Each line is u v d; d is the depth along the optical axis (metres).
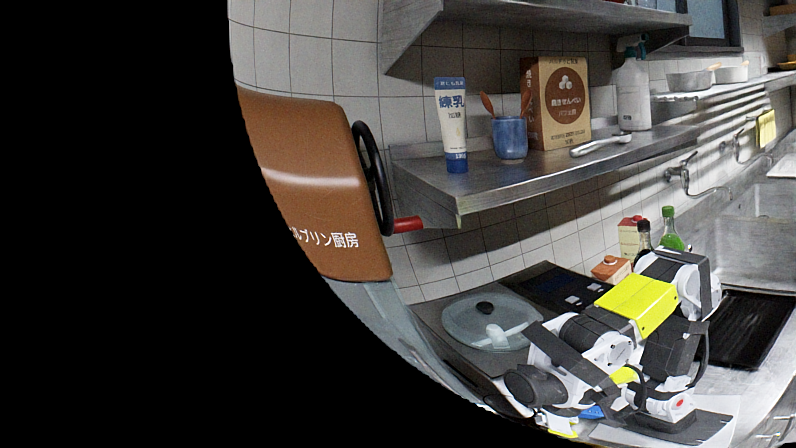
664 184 1.312
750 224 1.380
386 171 0.528
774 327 0.660
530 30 0.918
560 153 0.726
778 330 0.643
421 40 0.658
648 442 0.246
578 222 0.931
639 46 1.035
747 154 2.025
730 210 1.588
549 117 0.769
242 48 0.265
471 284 0.600
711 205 1.513
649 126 1.004
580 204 0.953
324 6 0.475
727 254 1.404
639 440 0.253
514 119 0.637
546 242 0.821
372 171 0.265
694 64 1.635
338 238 0.150
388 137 0.552
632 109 0.996
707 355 0.385
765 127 2.126
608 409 0.270
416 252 0.520
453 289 0.555
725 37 2.118
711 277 0.463
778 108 2.620
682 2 1.745
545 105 0.765
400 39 0.525
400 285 0.446
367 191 0.197
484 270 0.644
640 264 0.438
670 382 0.337
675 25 1.031
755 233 1.364
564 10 0.667
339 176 0.179
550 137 0.760
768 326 0.668
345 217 0.167
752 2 2.405
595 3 0.728
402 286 0.450
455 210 0.411
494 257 0.680
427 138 0.628
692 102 1.087
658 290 0.379
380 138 0.536
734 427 0.303
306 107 0.193
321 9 0.468
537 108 0.758
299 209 0.123
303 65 0.417
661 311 0.359
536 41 0.930
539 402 0.185
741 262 1.370
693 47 1.595
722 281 0.929
